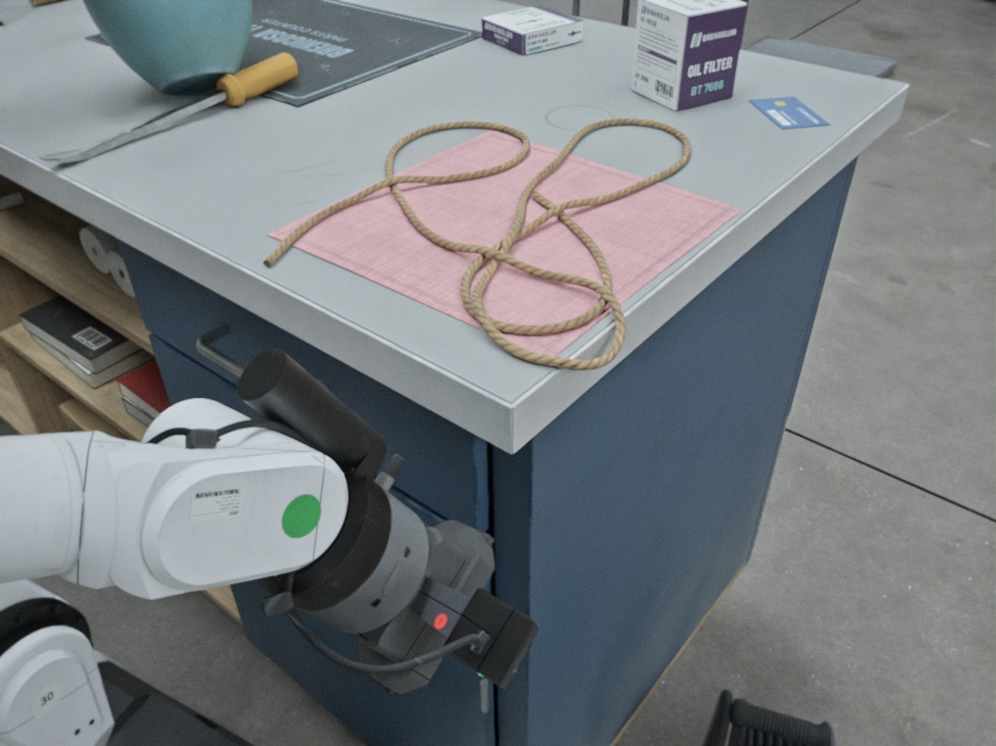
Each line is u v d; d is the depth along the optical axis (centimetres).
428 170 80.4
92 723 76.5
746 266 84.6
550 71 102.8
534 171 79.9
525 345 57.8
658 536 97.1
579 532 76.8
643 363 73.2
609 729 114.3
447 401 57.2
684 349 79.8
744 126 88.3
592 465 73.0
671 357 78.0
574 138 84.5
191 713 115.8
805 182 81.6
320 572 47.0
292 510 42.0
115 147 86.1
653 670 121.2
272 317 67.4
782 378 114.2
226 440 44.1
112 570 37.7
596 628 92.1
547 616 78.7
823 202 97.1
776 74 100.9
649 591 103.1
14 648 68.5
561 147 84.6
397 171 80.6
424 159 82.7
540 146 84.5
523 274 65.2
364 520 48.0
